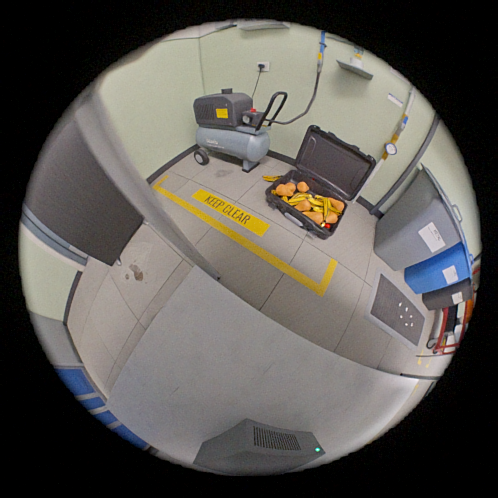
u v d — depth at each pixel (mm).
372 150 493
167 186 913
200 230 749
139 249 701
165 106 550
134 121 457
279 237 732
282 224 764
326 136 596
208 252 697
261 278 646
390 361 376
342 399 216
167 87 410
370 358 429
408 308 505
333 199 753
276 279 644
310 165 790
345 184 712
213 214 792
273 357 322
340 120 479
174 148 923
